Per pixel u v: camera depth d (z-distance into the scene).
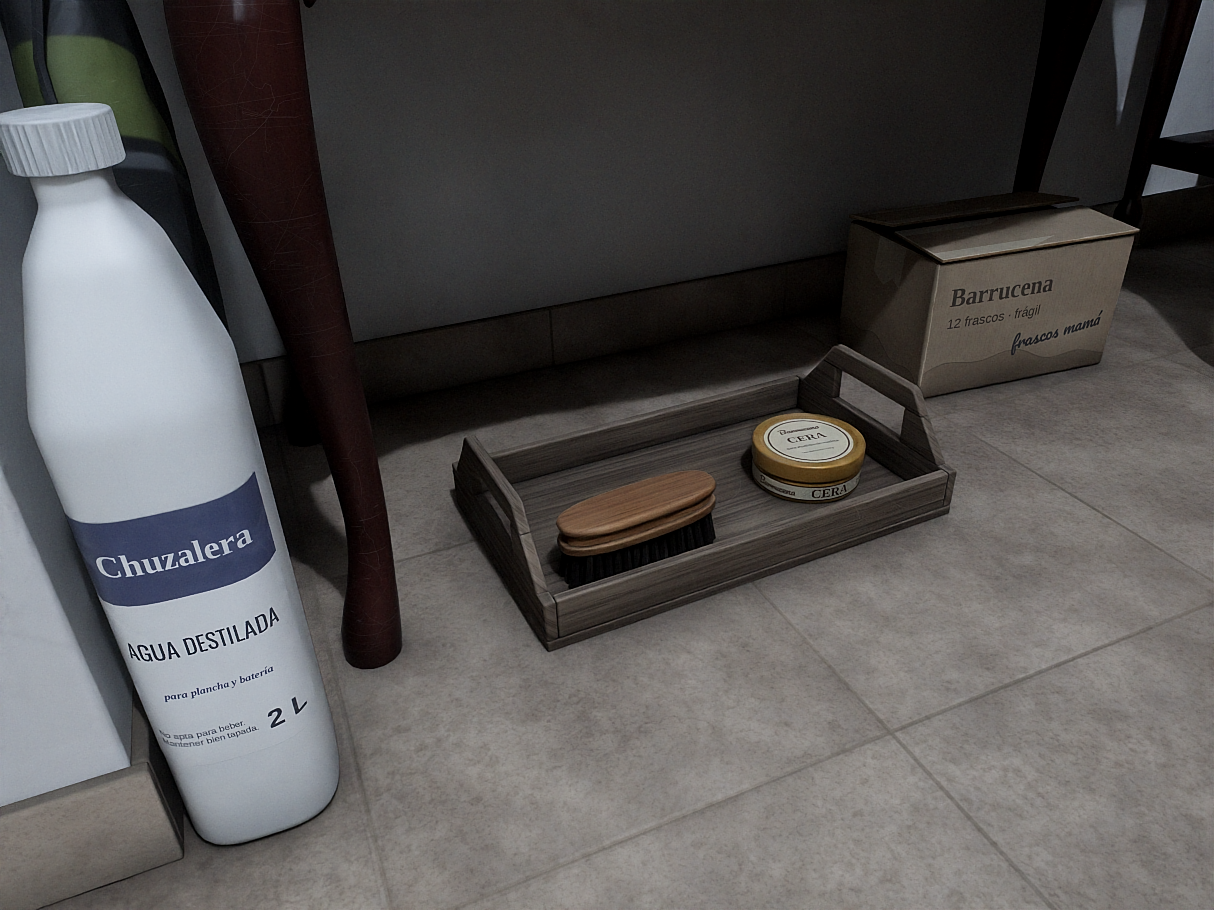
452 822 0.505
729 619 0.643
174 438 0.373
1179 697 0.567
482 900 0.464
